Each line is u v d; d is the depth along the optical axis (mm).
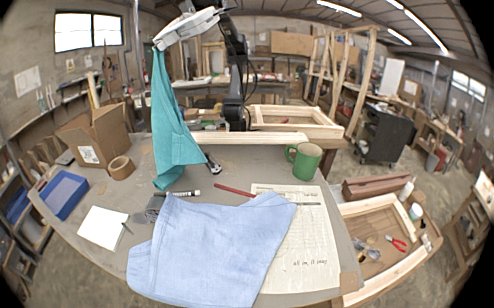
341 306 212
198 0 236
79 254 668
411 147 1954
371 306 344
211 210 343
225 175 479
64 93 1167
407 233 322
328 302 258
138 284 179
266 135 569
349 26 3798
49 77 818
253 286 192
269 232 286
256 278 204
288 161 521
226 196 405
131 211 345
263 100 3297
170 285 185
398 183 539
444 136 1037
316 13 3666
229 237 293
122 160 503
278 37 4420
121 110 554
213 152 592
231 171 494
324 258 230
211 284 200
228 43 505
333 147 770
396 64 2213
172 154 317
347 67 4447
